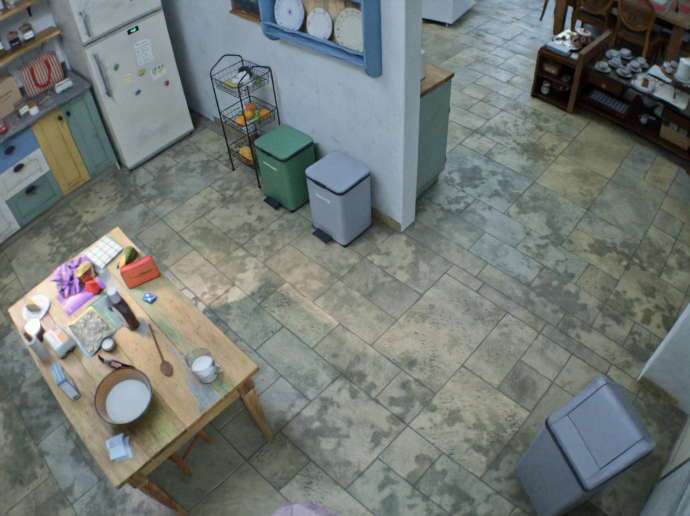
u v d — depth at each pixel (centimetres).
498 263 325.1
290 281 325.1
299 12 279.5
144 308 219.8
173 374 197.1
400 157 303.0
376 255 335.4
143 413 173.8
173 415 184.9
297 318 306.1
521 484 230.4
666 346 231.3
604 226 341.5
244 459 249.0
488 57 511.1
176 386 193.4
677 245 325.4
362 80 285.0
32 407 268.5
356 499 232.8
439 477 237.3
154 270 227.9
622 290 303.7
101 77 343.5
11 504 226.1
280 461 247.6
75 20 302.5
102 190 400.3
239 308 313.2
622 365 268.5
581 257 324.0
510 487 230.0
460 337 290.7
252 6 309.6
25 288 333.2
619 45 519.9
